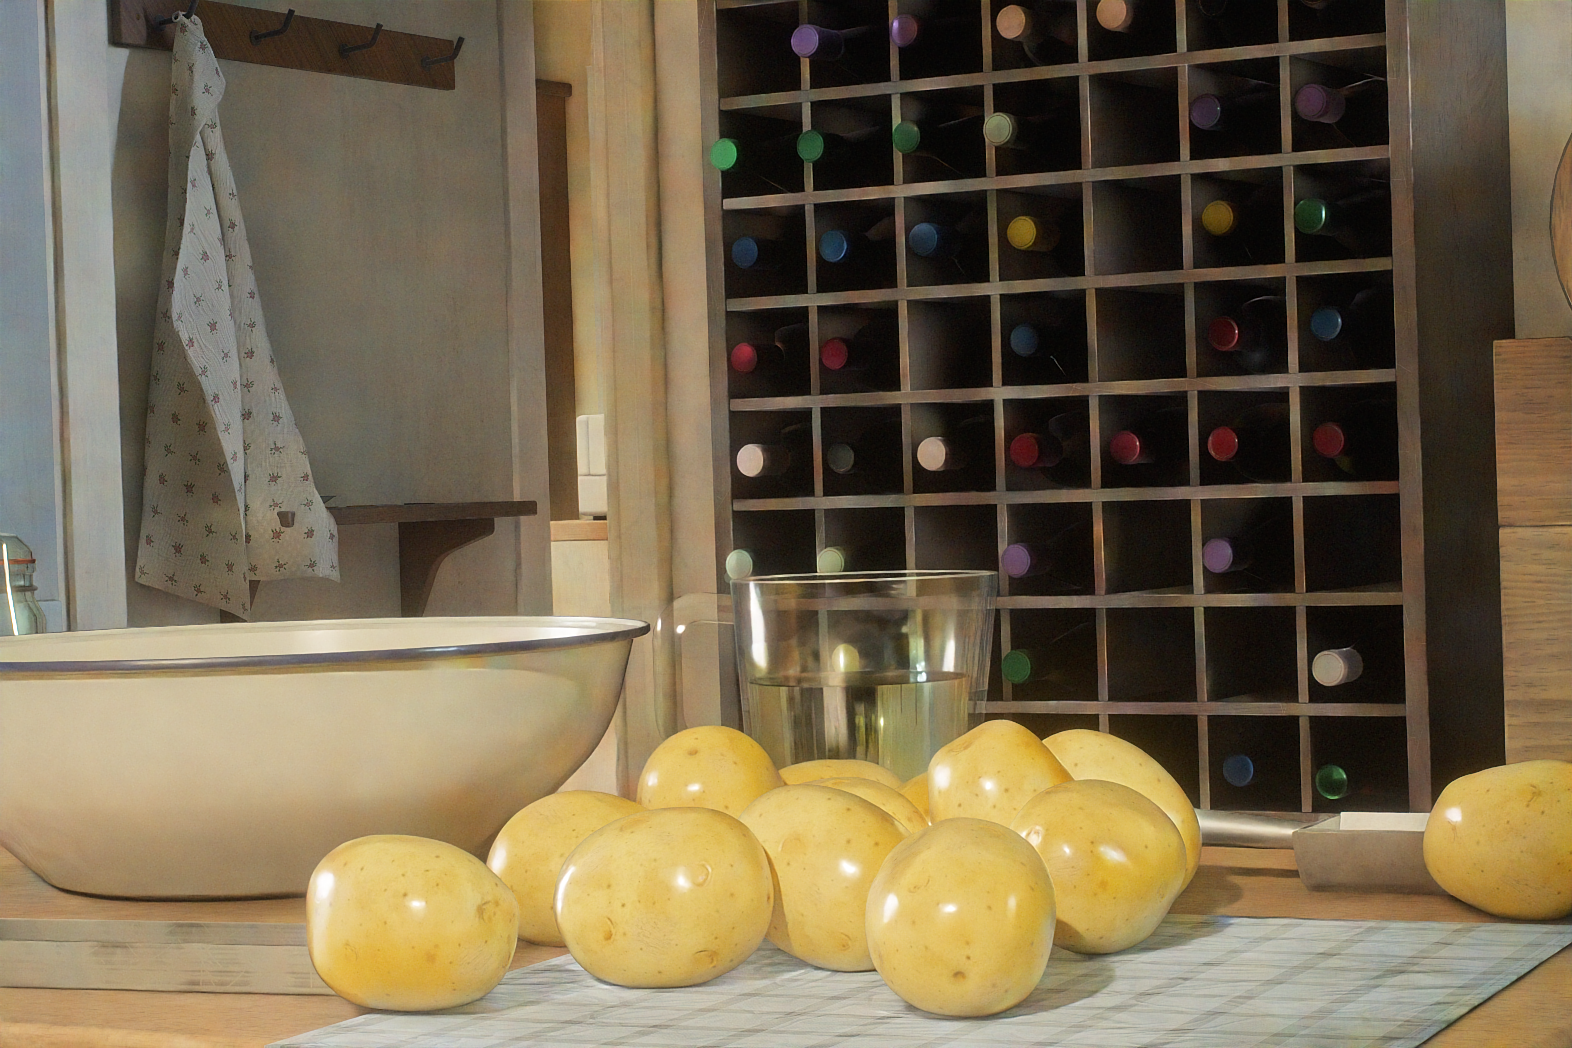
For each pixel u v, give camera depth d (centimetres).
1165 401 326.5
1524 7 319.6
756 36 339.1
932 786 128.8
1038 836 121.3
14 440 407.8
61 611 411.8
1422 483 297.1
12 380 407.7
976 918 107.7
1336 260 300.6
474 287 545.3
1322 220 293.8
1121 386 311.5
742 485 334.8
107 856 148.3
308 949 115.9
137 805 144.7
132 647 174.5
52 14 418.2
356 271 518.1
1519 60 320.0
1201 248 309.5
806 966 123.5
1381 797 314.6
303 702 142.8
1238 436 300.8
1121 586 316.6
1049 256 327.5
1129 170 310.4
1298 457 303.1
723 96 333.2
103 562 425.4
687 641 369.0
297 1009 118.3
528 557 554.7
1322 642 306.6
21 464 408.7
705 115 333.1
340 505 513.4
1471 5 311.4
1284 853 155.1
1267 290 323.4
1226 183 315.0
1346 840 138.4
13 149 408.6
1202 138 310.2
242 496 469.0
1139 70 310.4
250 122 496.6
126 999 121.9
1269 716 321.6
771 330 340.5
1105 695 313.5
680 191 367.7
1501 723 314.8
